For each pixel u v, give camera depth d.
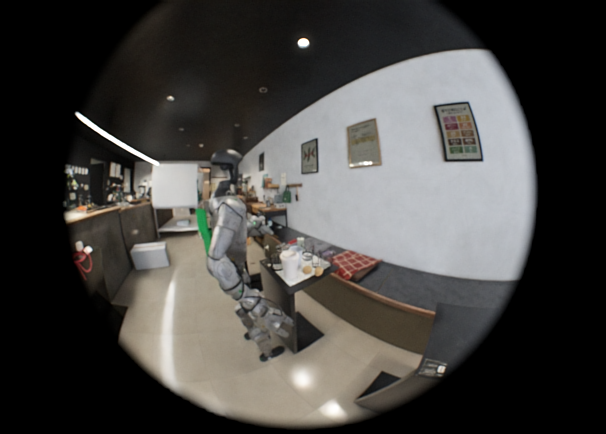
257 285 1.306
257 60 0.870
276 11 0.366
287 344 0.555
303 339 0.631
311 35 0.615
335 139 1.470
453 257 0.511
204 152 3.747
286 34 0.602
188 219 2.794
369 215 1.173
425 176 0.756
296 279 0.579
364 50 0.694
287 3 0.301
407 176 0.880
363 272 0.857
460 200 0.521
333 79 1.180
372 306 0.633
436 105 0.565
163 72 0.551
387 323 0.510
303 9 0.359
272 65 0.966
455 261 0.488
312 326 0.764
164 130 1.702
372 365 0.298
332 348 0.529
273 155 2.750
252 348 0.506
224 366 0.281
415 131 0.778
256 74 1.069
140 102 0.710
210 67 0.798
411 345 0.298
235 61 0.822
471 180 0.440
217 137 2.718
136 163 2.874
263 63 0.923
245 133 2.720
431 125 0.656
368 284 0.750
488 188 0.312
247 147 3.775
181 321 0.512
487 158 0.300
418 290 0.529
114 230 0.553
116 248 0.513
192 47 0.470
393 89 0.845
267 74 1.093
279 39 0.651
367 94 1.072
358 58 0.810
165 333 0.297
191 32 0.315
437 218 0.673
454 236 0.538
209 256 0.280
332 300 0.924
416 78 0.633
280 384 0.232
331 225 1.558
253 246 2.436
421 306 0.393
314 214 1.795
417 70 0.593
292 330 0.481
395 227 0.962
